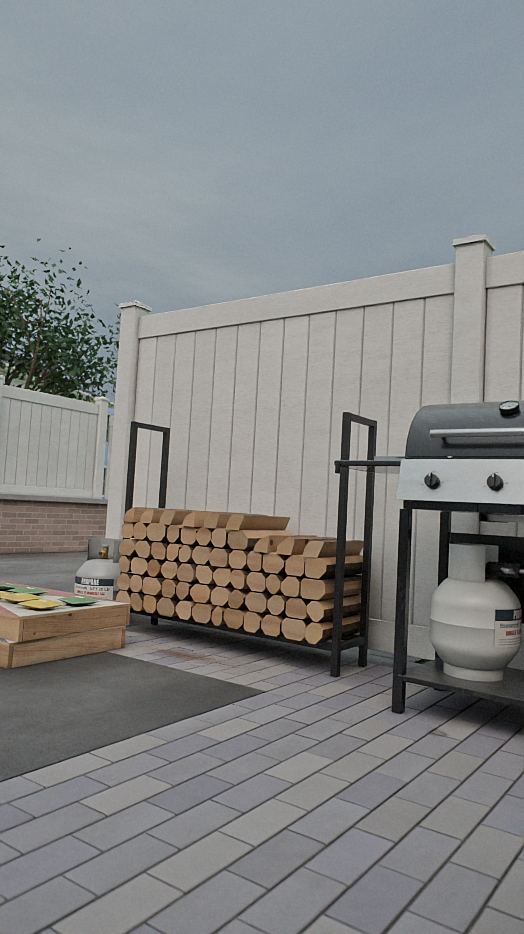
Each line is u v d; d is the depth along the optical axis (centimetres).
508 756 191.8
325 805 153.0
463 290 292.9
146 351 411.6
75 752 176.8
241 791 158.2
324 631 272.7
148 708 217.9
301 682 261.7
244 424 362.7
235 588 309.0
